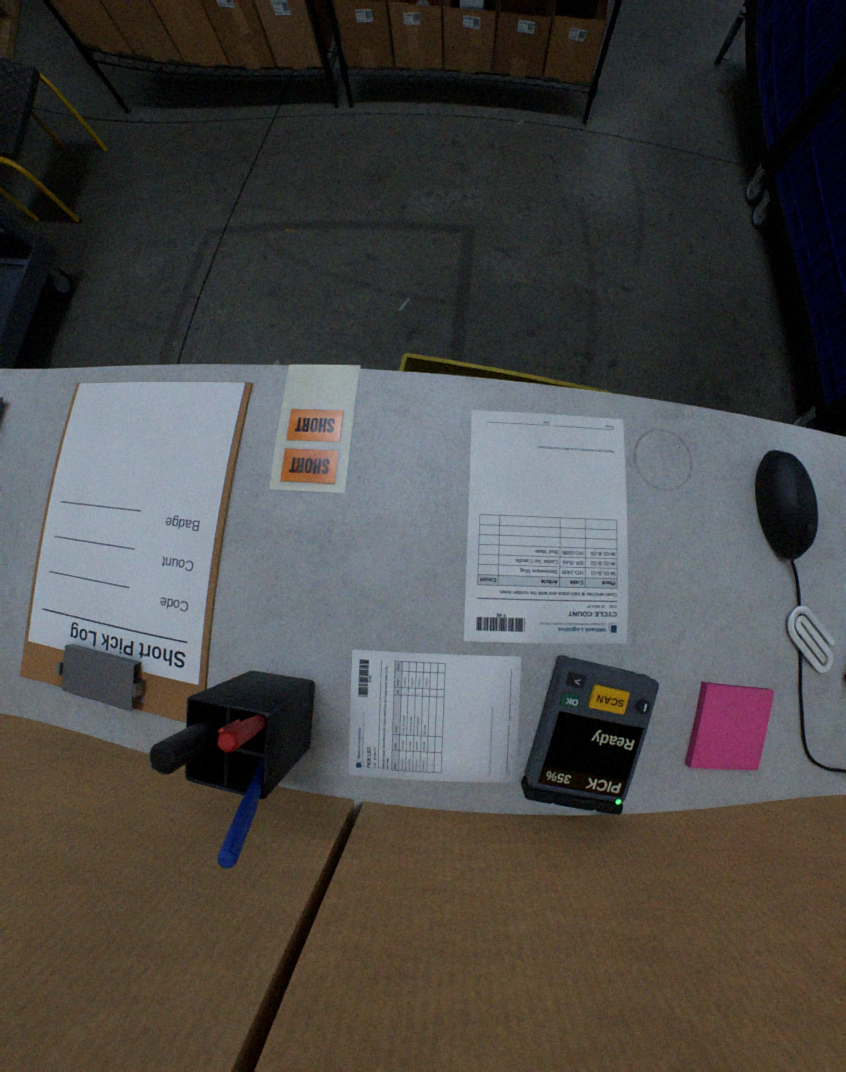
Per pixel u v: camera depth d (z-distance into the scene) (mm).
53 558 328
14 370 363
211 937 149
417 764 312
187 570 329
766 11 1428
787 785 308
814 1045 136
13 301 1172
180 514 337
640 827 283
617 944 166
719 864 226
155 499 339
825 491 353
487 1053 120
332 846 239
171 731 311
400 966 149
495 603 333
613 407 361
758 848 239
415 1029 125
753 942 166
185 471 343
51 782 231
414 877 218
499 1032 126
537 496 346
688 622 332
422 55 1364
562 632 330
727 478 352
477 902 199
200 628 322
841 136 1058
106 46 1407
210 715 256
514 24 1240
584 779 285
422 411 357
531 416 357
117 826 205
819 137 1118
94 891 162
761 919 179
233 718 238
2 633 319
